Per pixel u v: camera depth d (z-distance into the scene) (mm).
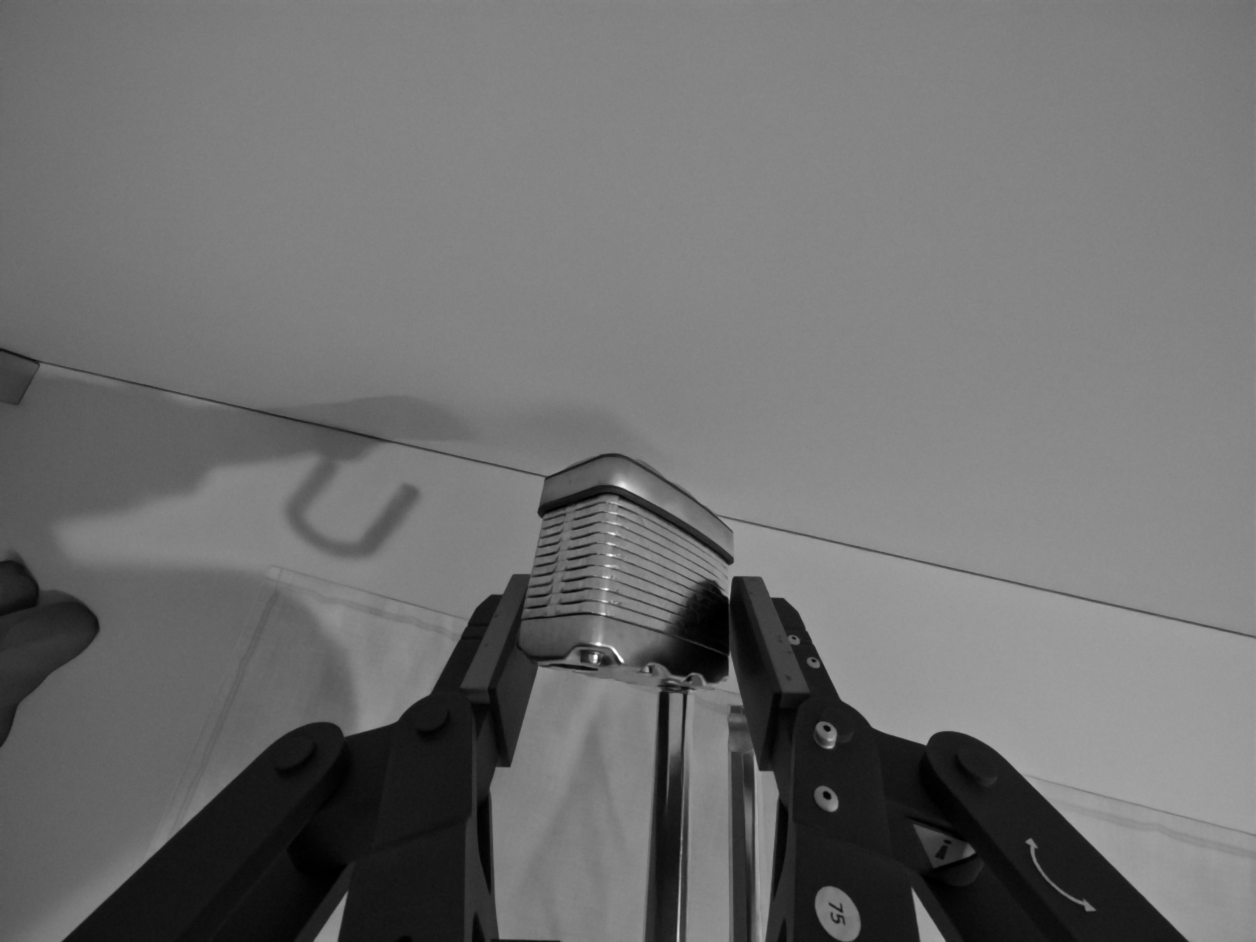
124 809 260
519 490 291
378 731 73
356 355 137
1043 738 243
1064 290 51
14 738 272
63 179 78
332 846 65
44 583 293
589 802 248
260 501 298
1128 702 245
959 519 157
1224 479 85
